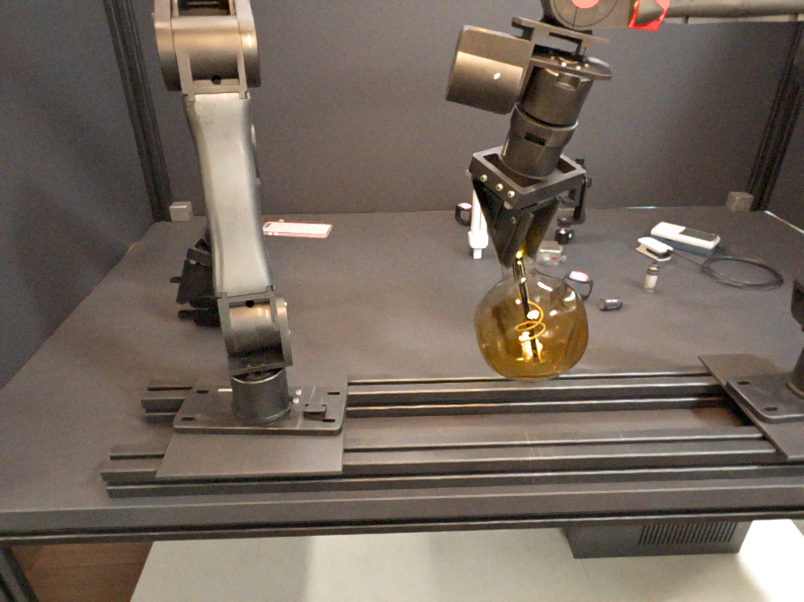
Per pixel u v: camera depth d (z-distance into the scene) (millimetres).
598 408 716
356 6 1138
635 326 897
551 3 464
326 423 619
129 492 598
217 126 523
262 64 1185
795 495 619
